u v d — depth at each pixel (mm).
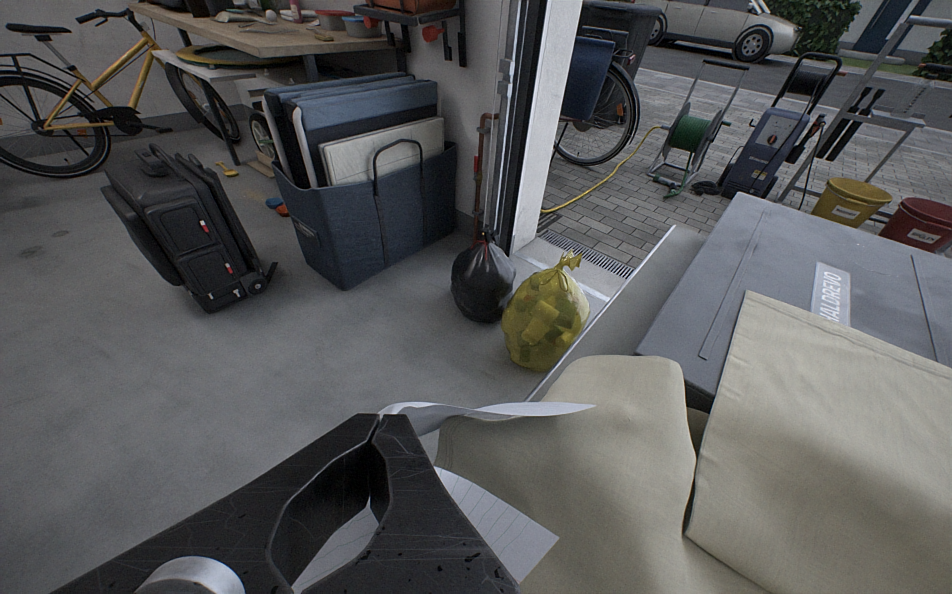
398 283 1558
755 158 2302
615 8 2847
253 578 67
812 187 2808
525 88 1279
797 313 360
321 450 110
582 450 233
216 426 1031
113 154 2243
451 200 1741
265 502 87
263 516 83
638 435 235
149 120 2443
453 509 89
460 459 309
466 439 292
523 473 252
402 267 1643
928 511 225
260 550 74
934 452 256
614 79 2237
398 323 1385
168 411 1052
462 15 1257
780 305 367
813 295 389
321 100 1114
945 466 248
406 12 1191
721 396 278
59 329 1235
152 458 954
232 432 1022
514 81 1249
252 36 1258
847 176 3065
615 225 2098
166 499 887
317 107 1110
